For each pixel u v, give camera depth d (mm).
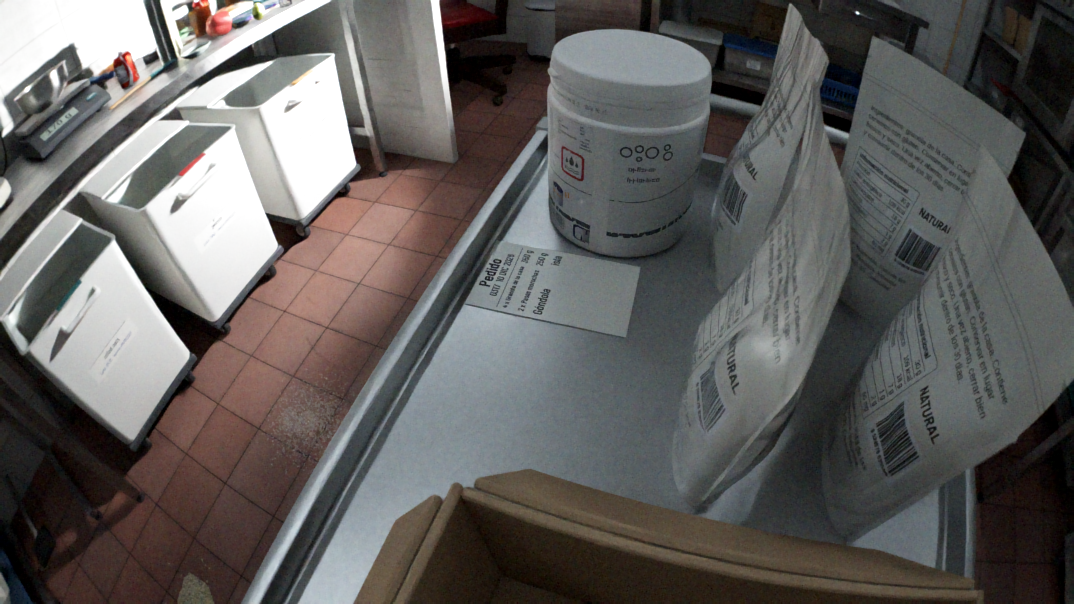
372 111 1805
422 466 300
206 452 1203
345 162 1792
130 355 1031
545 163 509
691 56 336
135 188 1340
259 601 213
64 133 779
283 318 1535
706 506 274
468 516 156
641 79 303
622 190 361
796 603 128
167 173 1467
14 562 799
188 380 1338
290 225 1858
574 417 320
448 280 372
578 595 226
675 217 393
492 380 341
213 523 1060
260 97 1780
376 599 125
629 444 305
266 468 1183
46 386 1136
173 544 1001
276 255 1565
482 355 355
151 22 927
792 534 254
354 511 279
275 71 1650
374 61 1792
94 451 1163
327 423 1281
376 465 300
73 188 1140
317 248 1754
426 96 1835
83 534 958
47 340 746
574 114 337
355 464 298
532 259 415
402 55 1727
